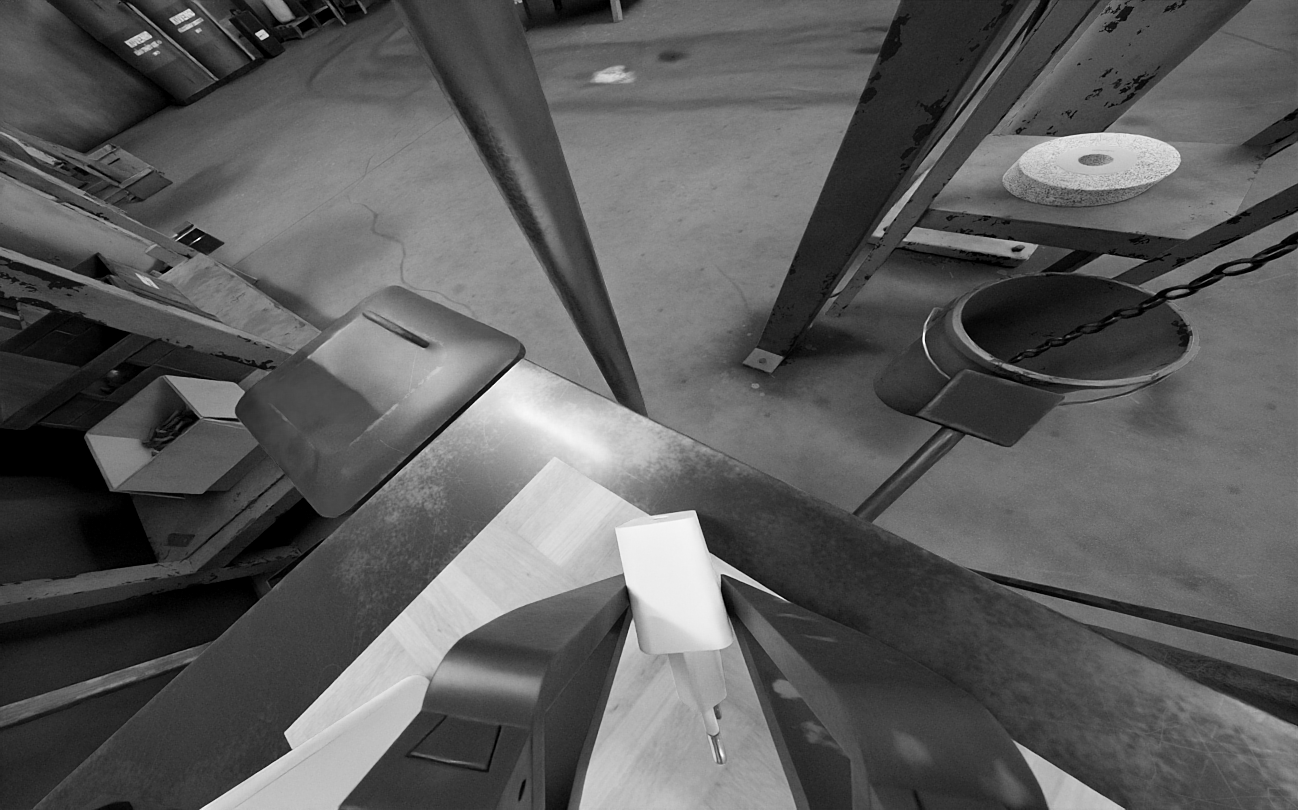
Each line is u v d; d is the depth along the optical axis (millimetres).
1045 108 519
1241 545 436
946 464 551
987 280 680
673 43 1556
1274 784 81
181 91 3743
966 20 203
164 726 148
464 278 1087
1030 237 415
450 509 165
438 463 179
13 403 641
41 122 3571
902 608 111
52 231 1198
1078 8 260
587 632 67
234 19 3609
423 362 358
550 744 64
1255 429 485
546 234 122
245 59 3908
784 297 519
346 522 175
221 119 3019
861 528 123
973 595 108
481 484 167
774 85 1195
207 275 1136
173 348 691
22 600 439
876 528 122
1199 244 345
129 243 1377
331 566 165
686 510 140
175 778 137
